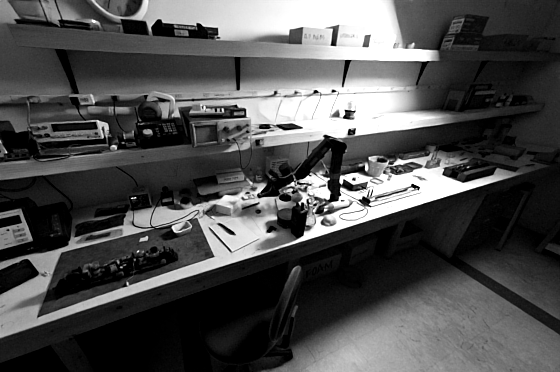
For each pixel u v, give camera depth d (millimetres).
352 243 2117
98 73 1125
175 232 1114
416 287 2000
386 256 2261
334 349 1554
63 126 973
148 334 1604
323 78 1633
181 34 995
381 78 1845
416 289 1982
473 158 2180
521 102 2404
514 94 2668
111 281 905
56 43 852
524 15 2199
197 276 955
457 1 1818
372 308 1818
